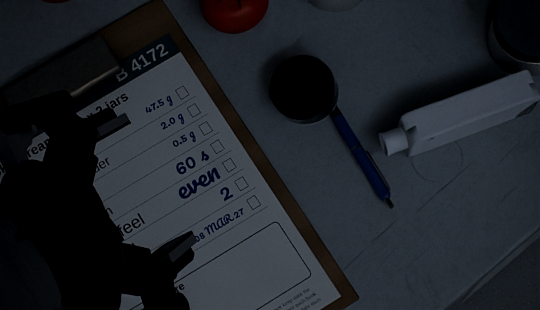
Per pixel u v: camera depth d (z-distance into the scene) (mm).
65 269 503
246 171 999
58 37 1041
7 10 1049
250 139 1008
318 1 1032
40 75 1011
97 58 1016
